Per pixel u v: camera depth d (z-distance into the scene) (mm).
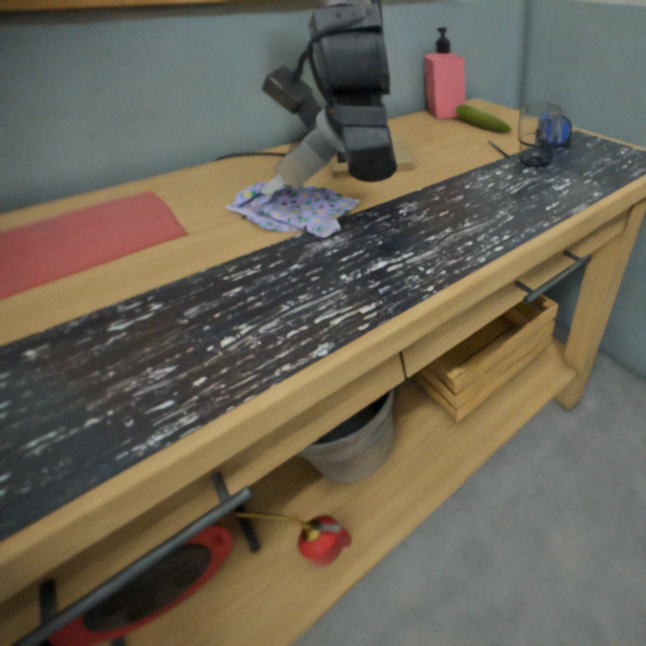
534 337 1089
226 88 698
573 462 1172
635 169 705
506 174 685
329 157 474
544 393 1104
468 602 914
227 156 732
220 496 353
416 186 648
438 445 983
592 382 1398
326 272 464
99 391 334
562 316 1582
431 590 931
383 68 385
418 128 876
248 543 801
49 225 543
